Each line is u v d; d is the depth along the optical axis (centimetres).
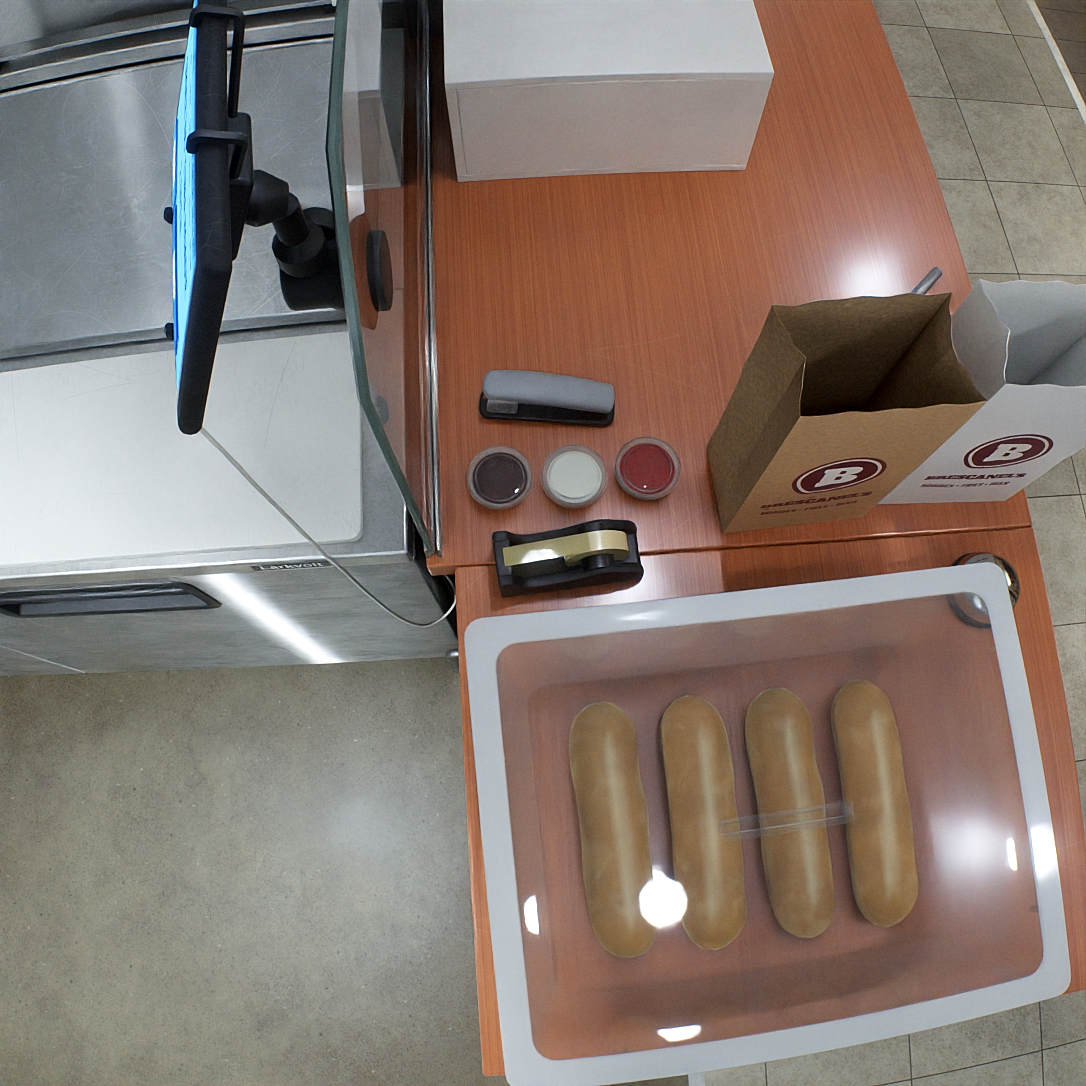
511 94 92.4
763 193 106.0
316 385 94.5
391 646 149.5
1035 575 91.4
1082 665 177.2
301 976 161.6
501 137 99.2
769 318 68.6
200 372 47.0
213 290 40.1
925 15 233.8
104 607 112.0
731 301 101.3
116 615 115.3
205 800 171.7
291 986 161.0
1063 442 76.5
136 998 159.7
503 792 71.1
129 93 89.8
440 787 172.4
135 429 93.4
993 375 67.9
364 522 91.3
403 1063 156.6
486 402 96.9
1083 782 169.8
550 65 90.6
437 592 118.4
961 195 213.2
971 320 71.1
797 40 114.2
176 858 168.2
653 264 102.9
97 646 136.3
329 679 178.8
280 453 92.3
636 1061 64.6
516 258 103.3
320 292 60.5
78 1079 154.2
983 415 70.8
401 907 165.6
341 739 175.3
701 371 98.7
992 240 209.1
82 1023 157.8
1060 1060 152.8
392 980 161.4
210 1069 155.7
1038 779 70.4
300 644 143.0
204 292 40.3
